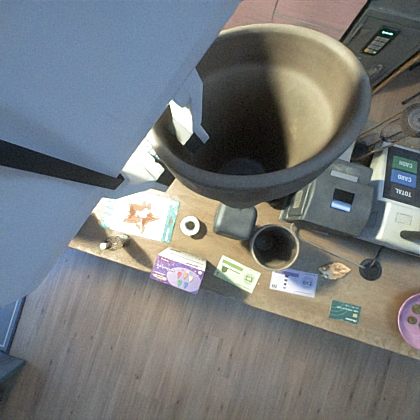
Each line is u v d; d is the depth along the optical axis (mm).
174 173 84
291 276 484
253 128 152
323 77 96
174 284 394
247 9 1092
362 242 483
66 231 67
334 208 365
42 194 51
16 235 54
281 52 105
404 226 384
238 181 68
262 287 486
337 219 367
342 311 478
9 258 58
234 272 488
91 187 60
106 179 60
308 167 65
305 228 486
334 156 66
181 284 394
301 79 107
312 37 92
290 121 124
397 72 1189
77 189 57
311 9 1002
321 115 99
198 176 72
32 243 60
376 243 452
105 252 502
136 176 92
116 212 502
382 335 473
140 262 498
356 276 480
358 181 385
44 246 65
